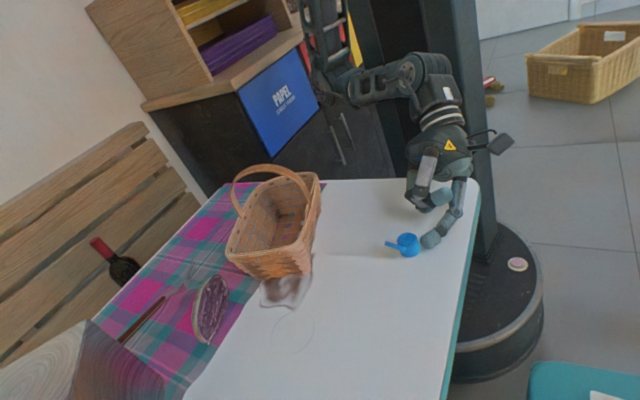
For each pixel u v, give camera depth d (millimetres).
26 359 353
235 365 426
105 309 630
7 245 813
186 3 1243
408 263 450
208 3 968
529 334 861
